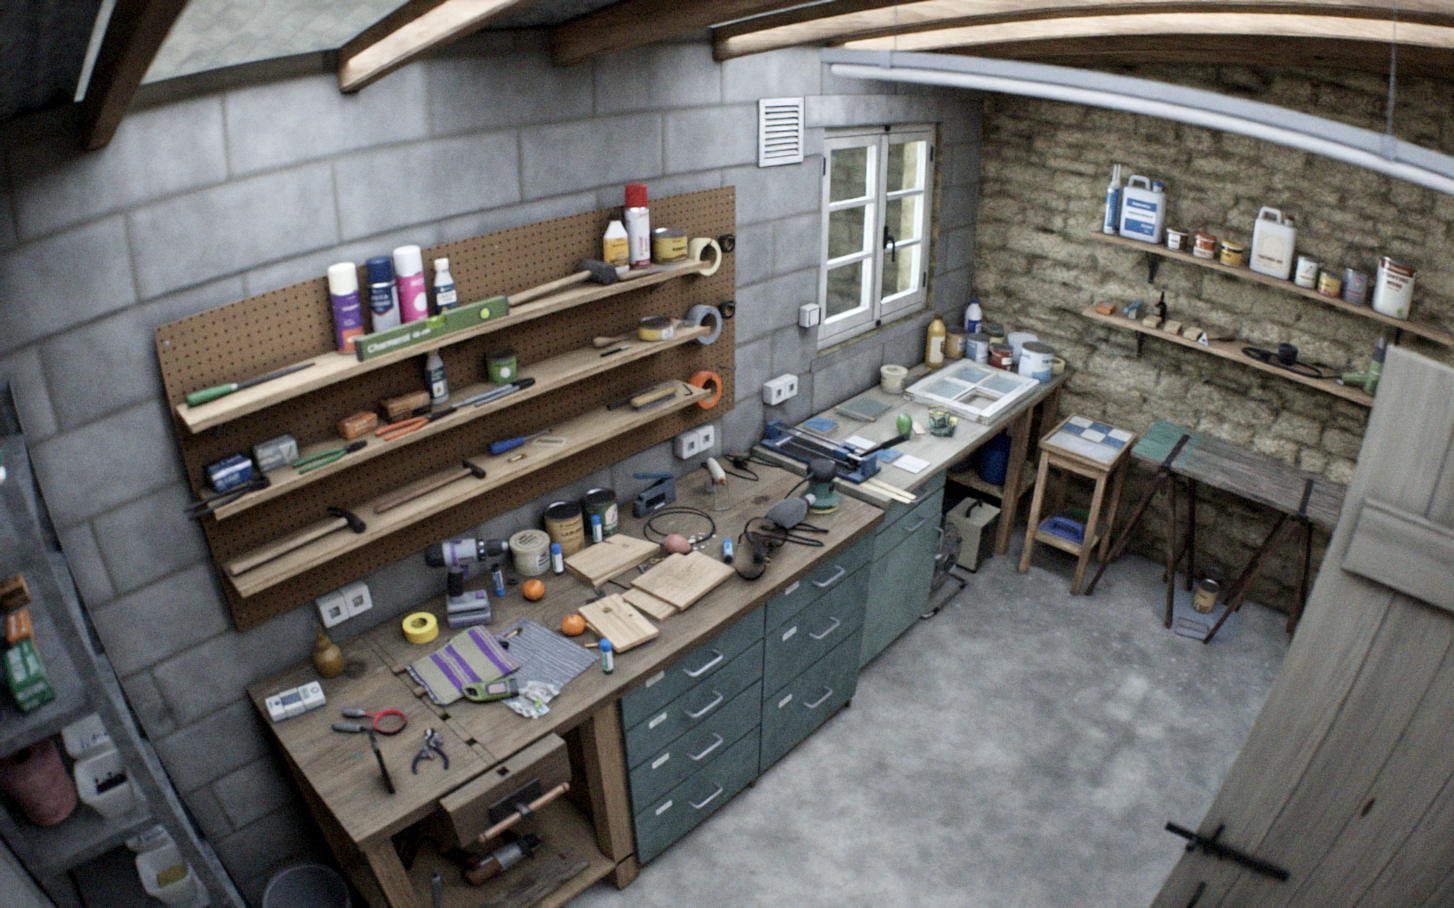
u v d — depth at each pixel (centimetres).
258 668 193.0
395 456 203.8
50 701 101.3
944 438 323.6
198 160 146.1
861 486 290.4
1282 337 310.3
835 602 271.0
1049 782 271.3
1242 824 120.2
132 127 131.9
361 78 156.2
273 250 166.9
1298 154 277.2
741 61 252.2
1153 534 386.3
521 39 194.3
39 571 93.4
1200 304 335.0
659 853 250.9
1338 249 277.6
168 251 147.9
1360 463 92.6
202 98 141.6
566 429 236.9
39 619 119.3
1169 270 339.3
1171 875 133.9
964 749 289.9
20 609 121.1
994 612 363.1
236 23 115.8
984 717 304.4
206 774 186.2
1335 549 98.4
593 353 233.4
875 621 315.2
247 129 152.0
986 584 382.3
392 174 182.8
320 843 221.5
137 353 149.2
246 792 197.3
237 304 160.5
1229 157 301.7
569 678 201.0
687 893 237.2
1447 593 84.2
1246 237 308.8
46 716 98.1
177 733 177.5
